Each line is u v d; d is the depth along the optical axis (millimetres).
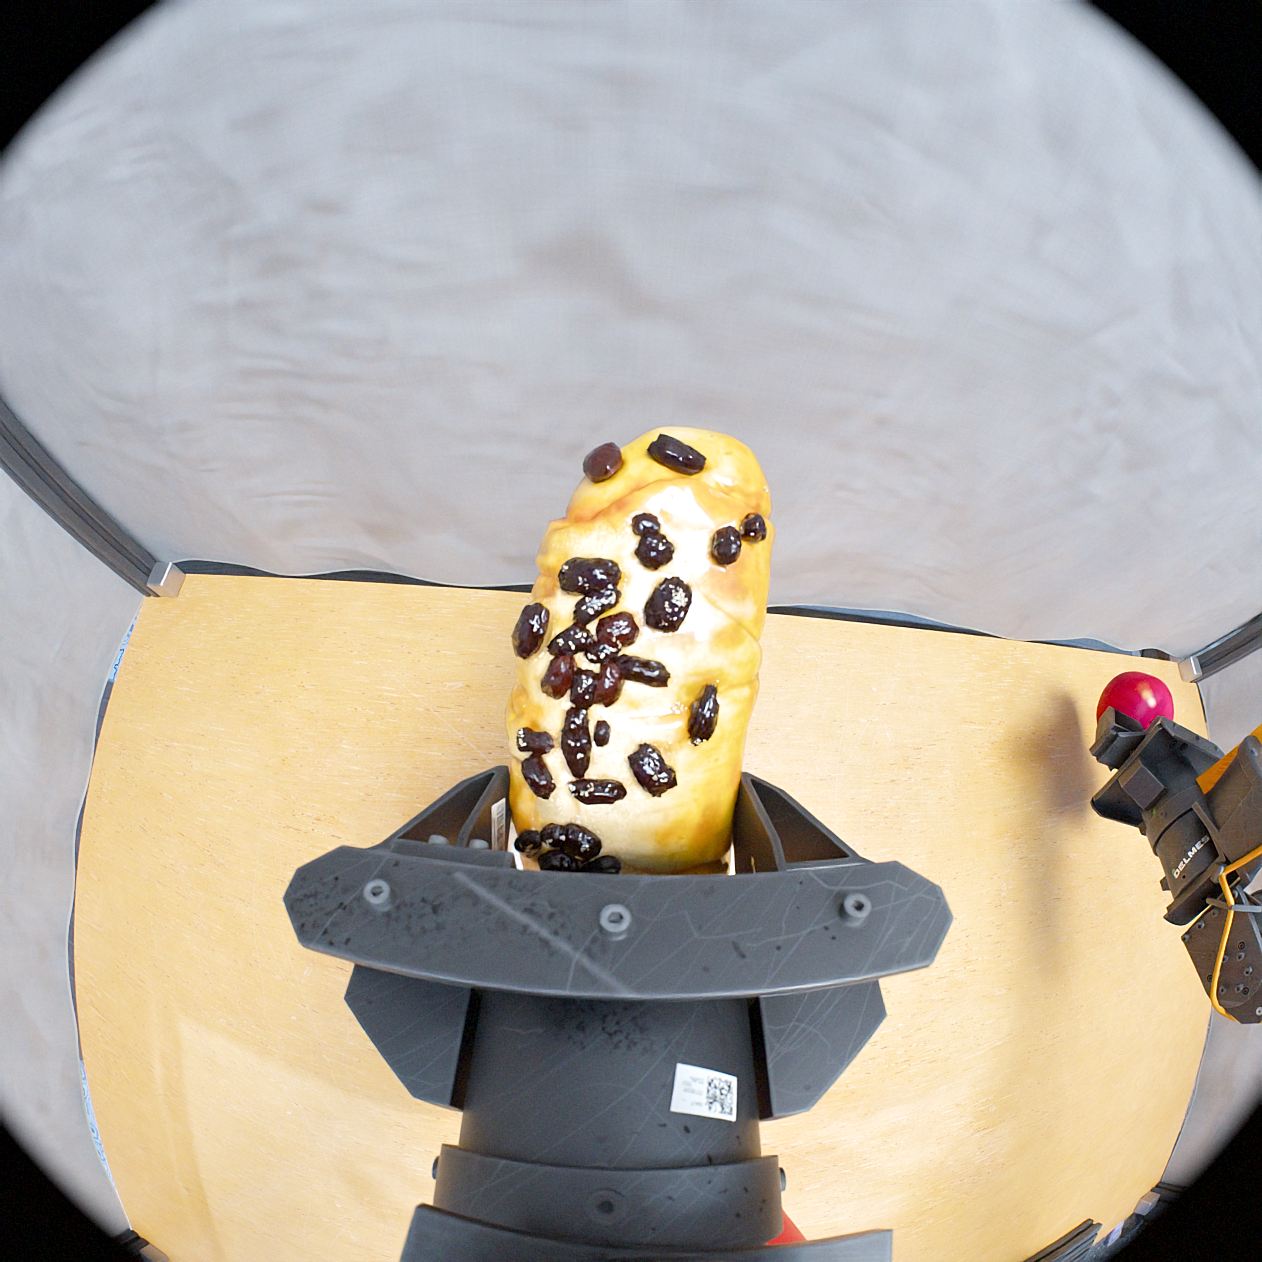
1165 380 125
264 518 300
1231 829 119
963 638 383
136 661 331
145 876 253
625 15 63
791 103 84
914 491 251
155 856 262
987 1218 137
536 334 184
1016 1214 128
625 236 141
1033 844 304
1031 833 309
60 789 238
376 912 63
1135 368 131
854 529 290
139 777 287
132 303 124
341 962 255
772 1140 213
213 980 230
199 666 335
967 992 256
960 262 121
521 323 178
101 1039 168
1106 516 222
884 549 308
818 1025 72
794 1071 64
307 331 167
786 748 337
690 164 112
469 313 171
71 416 183
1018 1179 154
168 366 167
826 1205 179
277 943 253
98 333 128
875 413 199
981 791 325
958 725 348
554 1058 58
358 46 59
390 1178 181
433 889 68
